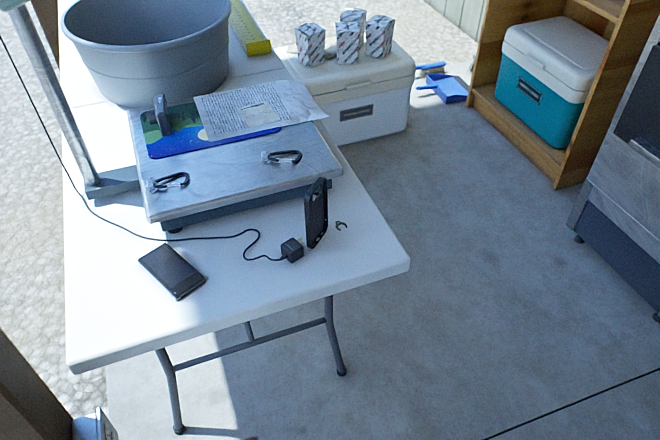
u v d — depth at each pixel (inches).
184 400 63.86
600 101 78.88
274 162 44.86
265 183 42.88
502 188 91.14
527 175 93.57
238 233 43.47
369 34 92.41
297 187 44.69
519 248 81.01
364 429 61.00
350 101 93.86
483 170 94.75
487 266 78.48
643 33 72.50
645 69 60.57
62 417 33.73
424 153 98.60
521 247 81.16
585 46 88.07
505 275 77.20
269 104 51.21
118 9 63.15
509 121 97.54
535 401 63.23
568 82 83.19
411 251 80.83
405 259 41.24
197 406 63.28
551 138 90.74
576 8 98.31
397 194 90.37
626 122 64.85
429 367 66.60
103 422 35.48
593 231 76.17
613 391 64.08
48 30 83.99
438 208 87.71
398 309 73.06
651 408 62.53
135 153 46.10
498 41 100.74
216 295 38.88
